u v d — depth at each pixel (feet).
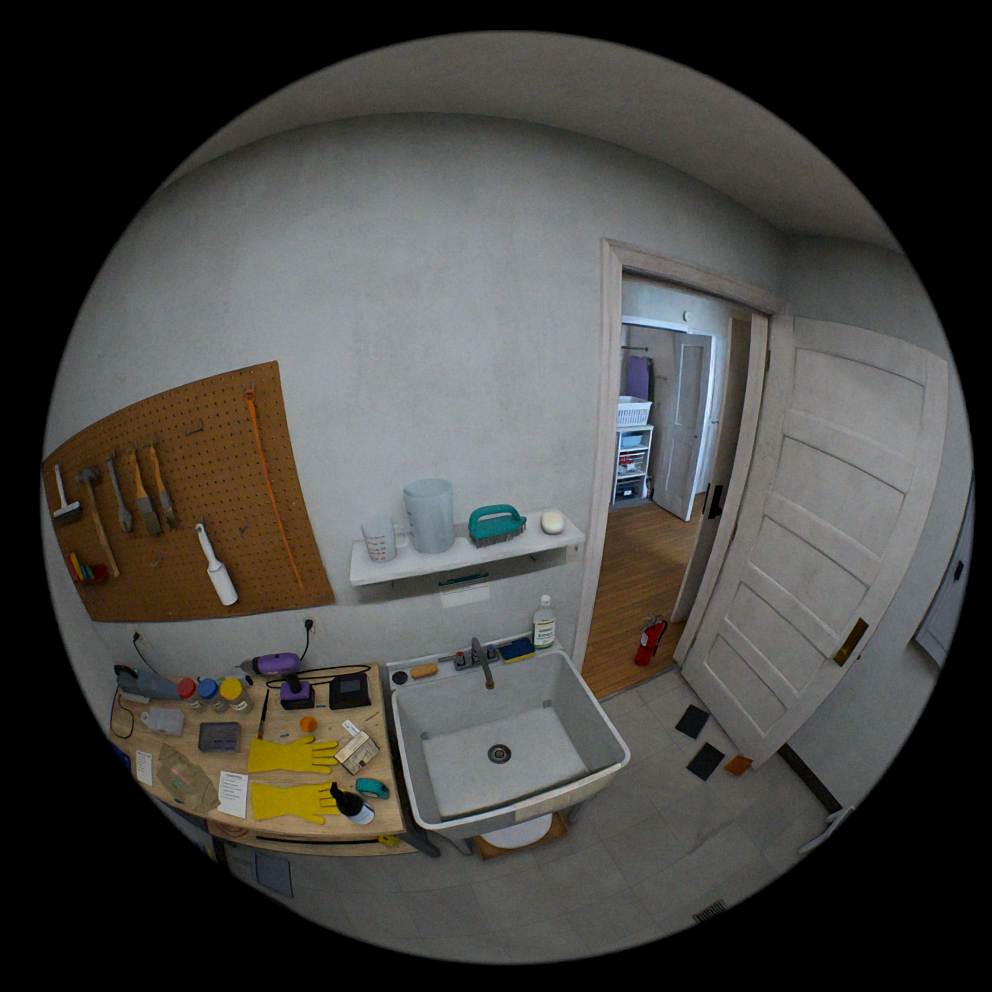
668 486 12.377
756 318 3.658
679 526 11.555
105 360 1.292
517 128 1.738
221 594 2.235
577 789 2.298
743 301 3.073
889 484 2.142
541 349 2.645
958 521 1.277
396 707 2.974
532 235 2.223
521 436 2.899
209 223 1.322
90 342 1.090
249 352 1.915
